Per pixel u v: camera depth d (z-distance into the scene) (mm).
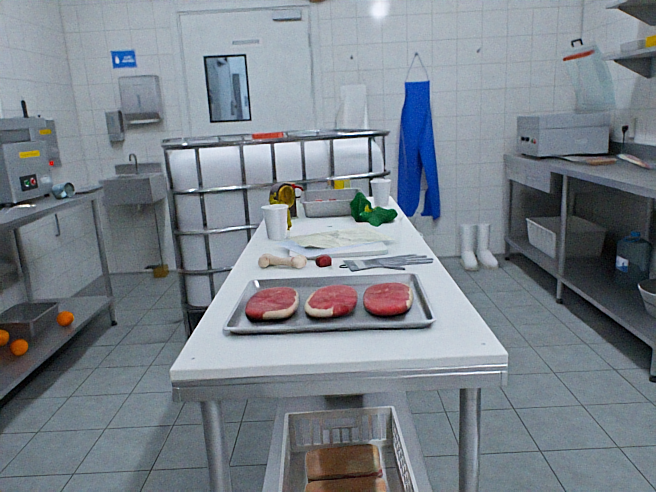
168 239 4608
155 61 4249
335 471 1587
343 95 4302
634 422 2172
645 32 3383
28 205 2819
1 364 2550
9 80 3445
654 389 2409
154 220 4566
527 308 3435
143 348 3130
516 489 1830
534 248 4091
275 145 2886
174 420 2360
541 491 1814
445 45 4236
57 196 2978
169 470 2024
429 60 4263
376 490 1498
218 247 2762
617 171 2948
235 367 870
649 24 3283
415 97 4318
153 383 2704
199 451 2131
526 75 4298
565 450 2021
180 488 1922
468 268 4268
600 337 2962
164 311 3722
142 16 4166
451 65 4275
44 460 2124
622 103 3689
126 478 1991
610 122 3860
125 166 4441
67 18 4165
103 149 4415
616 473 1883
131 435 2264
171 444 2186
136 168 4398
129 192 4146
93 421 2386
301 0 4137
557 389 2451
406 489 1514
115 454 2139
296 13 4128
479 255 4413
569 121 3698
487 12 4179
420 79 4299
